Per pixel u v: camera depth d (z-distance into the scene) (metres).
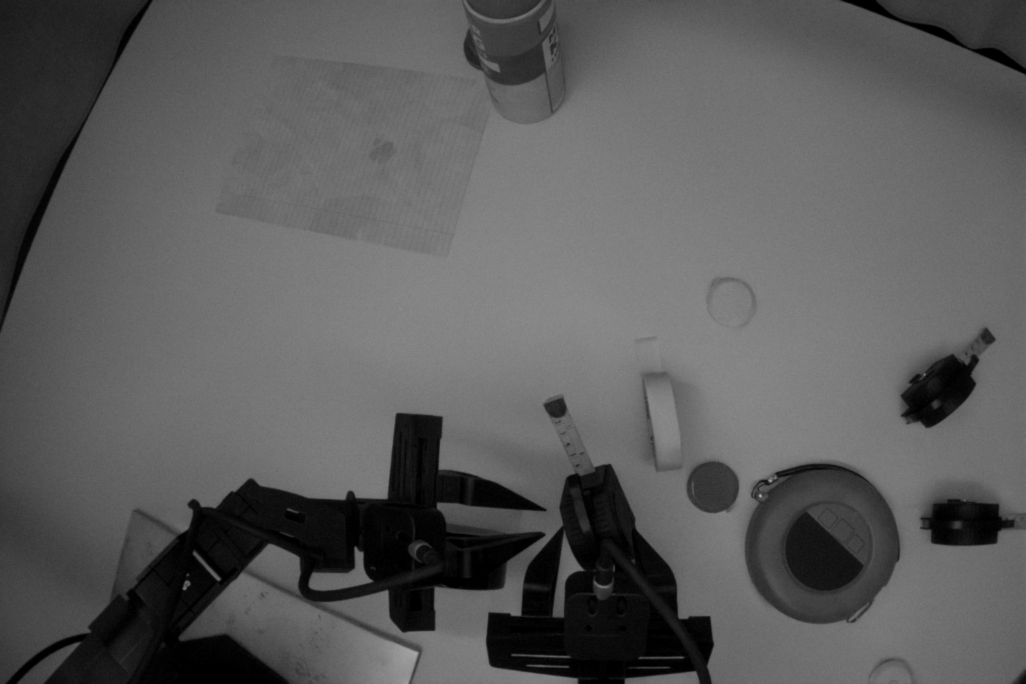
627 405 0.778
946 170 0.831
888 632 0.729
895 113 0.845
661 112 0.843
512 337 0.792
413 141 0.837
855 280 0.804
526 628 0.501
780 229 0.815
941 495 0.757
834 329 0.793
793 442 0.770
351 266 0.808
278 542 0.431
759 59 0.858
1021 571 0.739
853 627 0.731
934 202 0.823
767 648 0.727
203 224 0.819
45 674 0.704
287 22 0.874
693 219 0.817
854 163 0.831
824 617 0.698
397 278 0.805
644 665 0.508
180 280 0.805
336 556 0.465
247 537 0.445
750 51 0.860
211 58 0.866
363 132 0.840
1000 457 0.765
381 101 0.848
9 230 0.787
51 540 0.740
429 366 0.786
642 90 0.849
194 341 0.791
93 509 0.750
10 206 0.775
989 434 0.770
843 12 0.873
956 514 0.696
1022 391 0.779
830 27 0.868
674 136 0.837
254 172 0.831
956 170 0.831
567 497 0.599
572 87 0.849
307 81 0.855
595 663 0.458
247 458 0.765
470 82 0.851
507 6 0.626
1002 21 0.805
